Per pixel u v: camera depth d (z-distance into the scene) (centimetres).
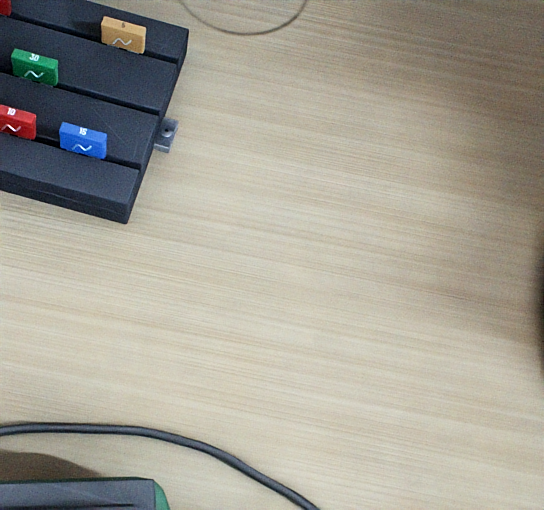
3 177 51.7
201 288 51.4
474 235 54.3
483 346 51.6
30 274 50.8
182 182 53.9
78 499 42.5
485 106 57.9
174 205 53.3
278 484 47.2
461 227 54.4
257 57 57.8
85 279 51.0
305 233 53.3
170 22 58.2
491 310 52.5
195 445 47.6
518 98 58.3
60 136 51.4
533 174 56.3
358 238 53.5
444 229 54.3
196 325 50.5
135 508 42.3
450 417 49.8
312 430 48.8
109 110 53.4
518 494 48.5
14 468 46.7
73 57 54.5
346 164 55.4
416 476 48.4
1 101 52.9
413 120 57.0
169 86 54.5
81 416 48.0
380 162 55.6
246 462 47.8
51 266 51.1
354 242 53.4
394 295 52.3
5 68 53.9
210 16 58.6
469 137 56.9
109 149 52.4
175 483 47.1
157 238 52.4
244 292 51.6
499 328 52.1
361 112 56.9
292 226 53.4
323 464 48.2
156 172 54.0
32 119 51.1
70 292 50.6
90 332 49.8
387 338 51.3
